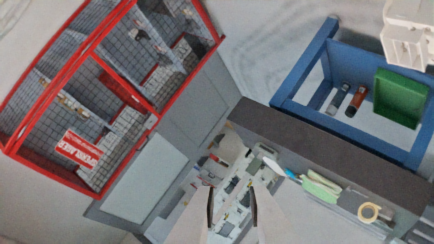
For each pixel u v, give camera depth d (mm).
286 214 3229
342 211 2814
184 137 3534
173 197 5659
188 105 3371
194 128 3626
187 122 3483
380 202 1260
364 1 1531
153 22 2815
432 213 2119
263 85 3385
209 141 3948
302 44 2279
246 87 3737
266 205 163
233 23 2618
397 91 1664
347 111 1826
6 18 1720
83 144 2212
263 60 2886
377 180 1230
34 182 2549
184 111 3364
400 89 1629
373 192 1215
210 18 2776
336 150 1355
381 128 2576
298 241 122
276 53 2631
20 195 2474
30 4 1932
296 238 125
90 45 1934
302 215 3164
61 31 2190
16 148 1804
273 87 3273
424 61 997
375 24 1625
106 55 2127
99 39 1963
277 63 2773
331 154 1356
